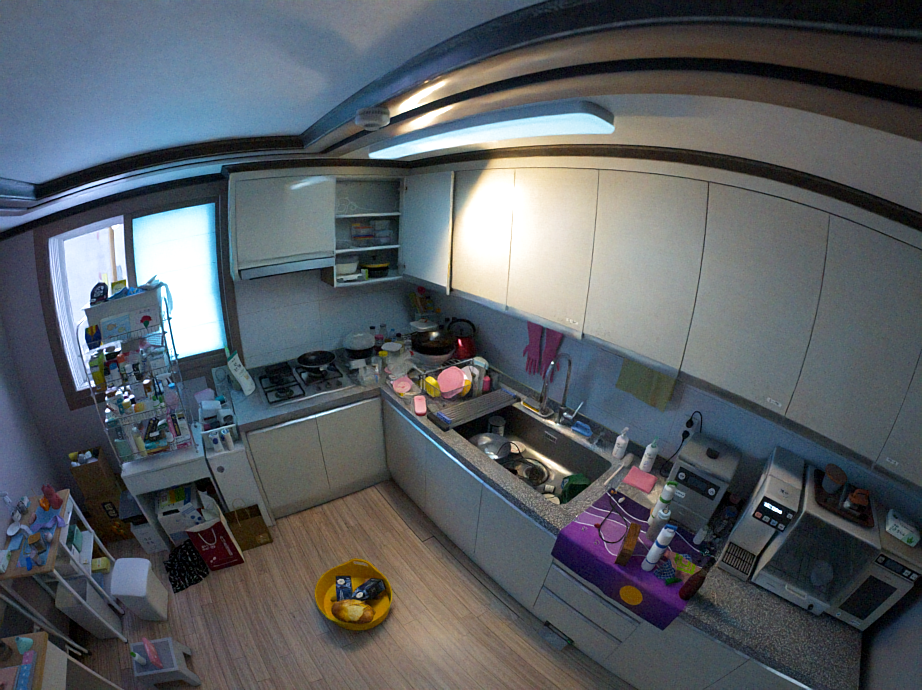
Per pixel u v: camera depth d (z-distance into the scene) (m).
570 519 1.299
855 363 0.577
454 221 1.960
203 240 1.789
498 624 1.559
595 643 1.187
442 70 0.580
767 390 0.869
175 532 1.584
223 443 1.777
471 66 0.532
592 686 1.122
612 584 1.054
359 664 1.257
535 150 1.393
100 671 0.543
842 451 0.626
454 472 1.809
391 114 0.900
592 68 0.490
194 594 1.363
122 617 0.943
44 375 1.136
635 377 1.562
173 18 0.213
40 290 1.006
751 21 0.162
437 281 2.129
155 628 1.011
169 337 1.813
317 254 2.027
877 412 0.503
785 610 0.635
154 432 1.494
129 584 0.986
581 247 1.376
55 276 1.120
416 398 2.101
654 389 1.478
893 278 0.415
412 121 0.998
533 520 1.404
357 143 1.345
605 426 1.807
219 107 0.693
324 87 0.736
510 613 1.628
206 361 2.006
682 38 0.267
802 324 0.734
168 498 1.633
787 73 0.224
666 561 1.011
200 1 0.206
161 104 0.509
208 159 1.139
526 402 2.095
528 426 2.067
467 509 1.790
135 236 1.459
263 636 1.275
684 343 1.110
